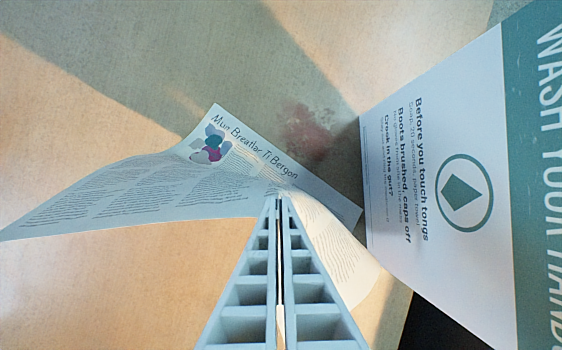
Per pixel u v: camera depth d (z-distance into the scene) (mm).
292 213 117
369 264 202
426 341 447
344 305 83
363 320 403
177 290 379
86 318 368
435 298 244
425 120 241
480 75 179
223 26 380
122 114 370
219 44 380
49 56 361
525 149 152
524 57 149
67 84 363
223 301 84
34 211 170
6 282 359
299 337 91
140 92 371
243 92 383
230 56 381
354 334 76
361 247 211
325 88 394
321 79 393
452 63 204
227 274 384
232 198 137
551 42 135
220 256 383
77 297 367
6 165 358
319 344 74
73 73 363
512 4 1208
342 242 183
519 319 163
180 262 379
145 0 370
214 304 383
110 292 371
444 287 230
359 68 398
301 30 390
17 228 153
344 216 387
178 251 378
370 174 371
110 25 367
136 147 372
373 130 352
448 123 212
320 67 393
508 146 162
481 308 191
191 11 376
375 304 404
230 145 380
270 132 387
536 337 153
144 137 372
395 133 296
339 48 395
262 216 116
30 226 152
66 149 364
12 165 358
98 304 370
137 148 372
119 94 369
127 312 373
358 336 75
